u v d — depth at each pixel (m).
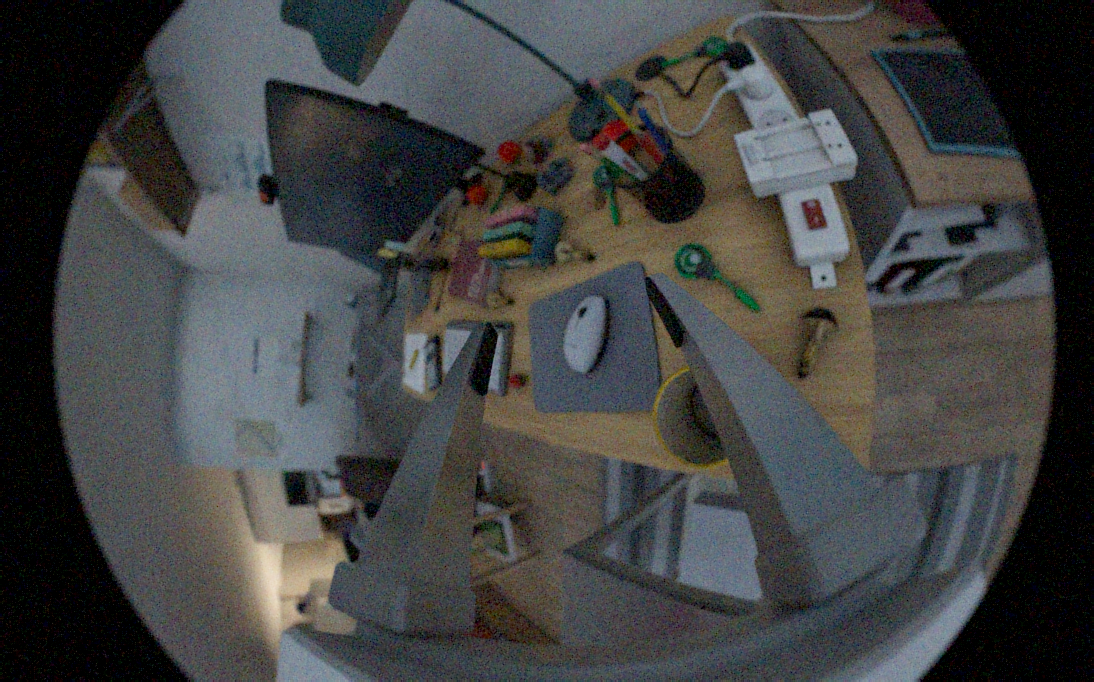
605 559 0.372
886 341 0.477
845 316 0.173
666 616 0.249
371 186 0.383
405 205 0.459
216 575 0.744
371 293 2.201
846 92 0.150
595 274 0.401
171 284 0.822
